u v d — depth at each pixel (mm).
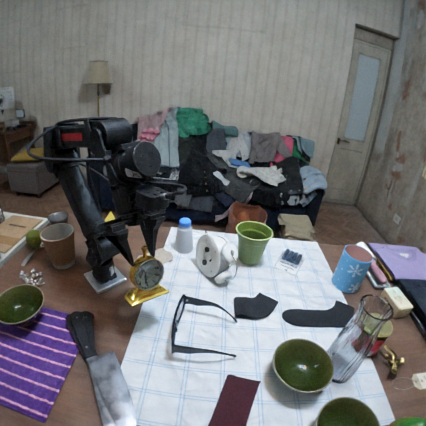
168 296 669
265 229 836
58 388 394
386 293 677
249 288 727
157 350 518
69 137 522
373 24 2255
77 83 2771
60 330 515
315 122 2855
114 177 443
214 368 493
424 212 1948
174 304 646
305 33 2408
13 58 2593
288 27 2396
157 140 2394
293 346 505
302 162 2594
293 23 2370
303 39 2442
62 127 533
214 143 2666
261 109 2839
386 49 2459
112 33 2501
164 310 624
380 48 2465
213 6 2344
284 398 436
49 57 2613
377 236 2672
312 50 2488
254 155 2692
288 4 2276
